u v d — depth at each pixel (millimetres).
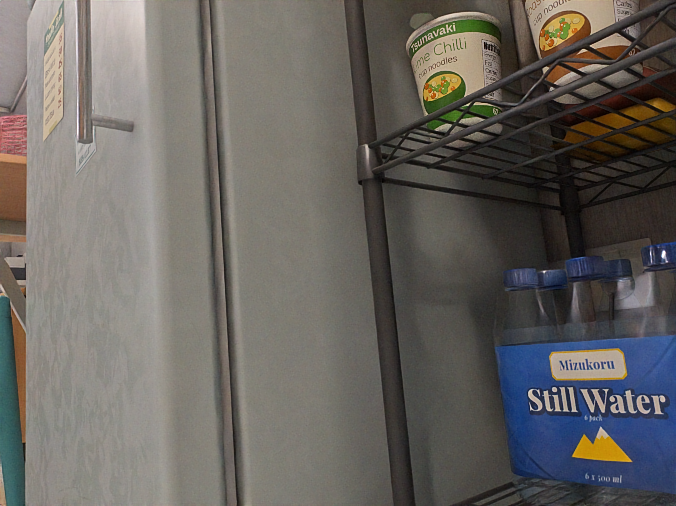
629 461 442
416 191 626
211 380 431
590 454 462
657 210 705
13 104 4294
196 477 410
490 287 681
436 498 559
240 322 457
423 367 582
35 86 798
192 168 455
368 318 546
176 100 457
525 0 457
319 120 553
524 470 504
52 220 688
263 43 526
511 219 738
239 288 462
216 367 438
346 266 540
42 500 675
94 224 550
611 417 453
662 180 702
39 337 720
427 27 508
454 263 646
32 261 771
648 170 690
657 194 706
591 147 599
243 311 460
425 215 629
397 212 600
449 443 585
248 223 479
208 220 457
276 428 459
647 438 434
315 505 469
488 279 681
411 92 653
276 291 484
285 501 452
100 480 507
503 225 723
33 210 778
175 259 431
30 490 728
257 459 444
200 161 460
